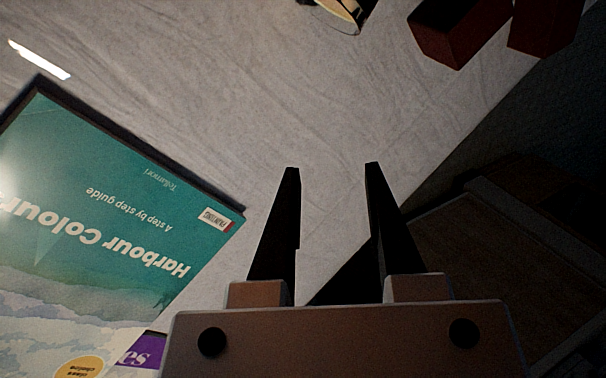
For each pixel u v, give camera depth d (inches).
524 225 72.09
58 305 13.48
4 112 10.13
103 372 16.43
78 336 14.68
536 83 78.40
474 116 21.22
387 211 5.36
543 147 96.99
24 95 10.14
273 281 4.55
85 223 12.38
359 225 21.49
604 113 104.50
